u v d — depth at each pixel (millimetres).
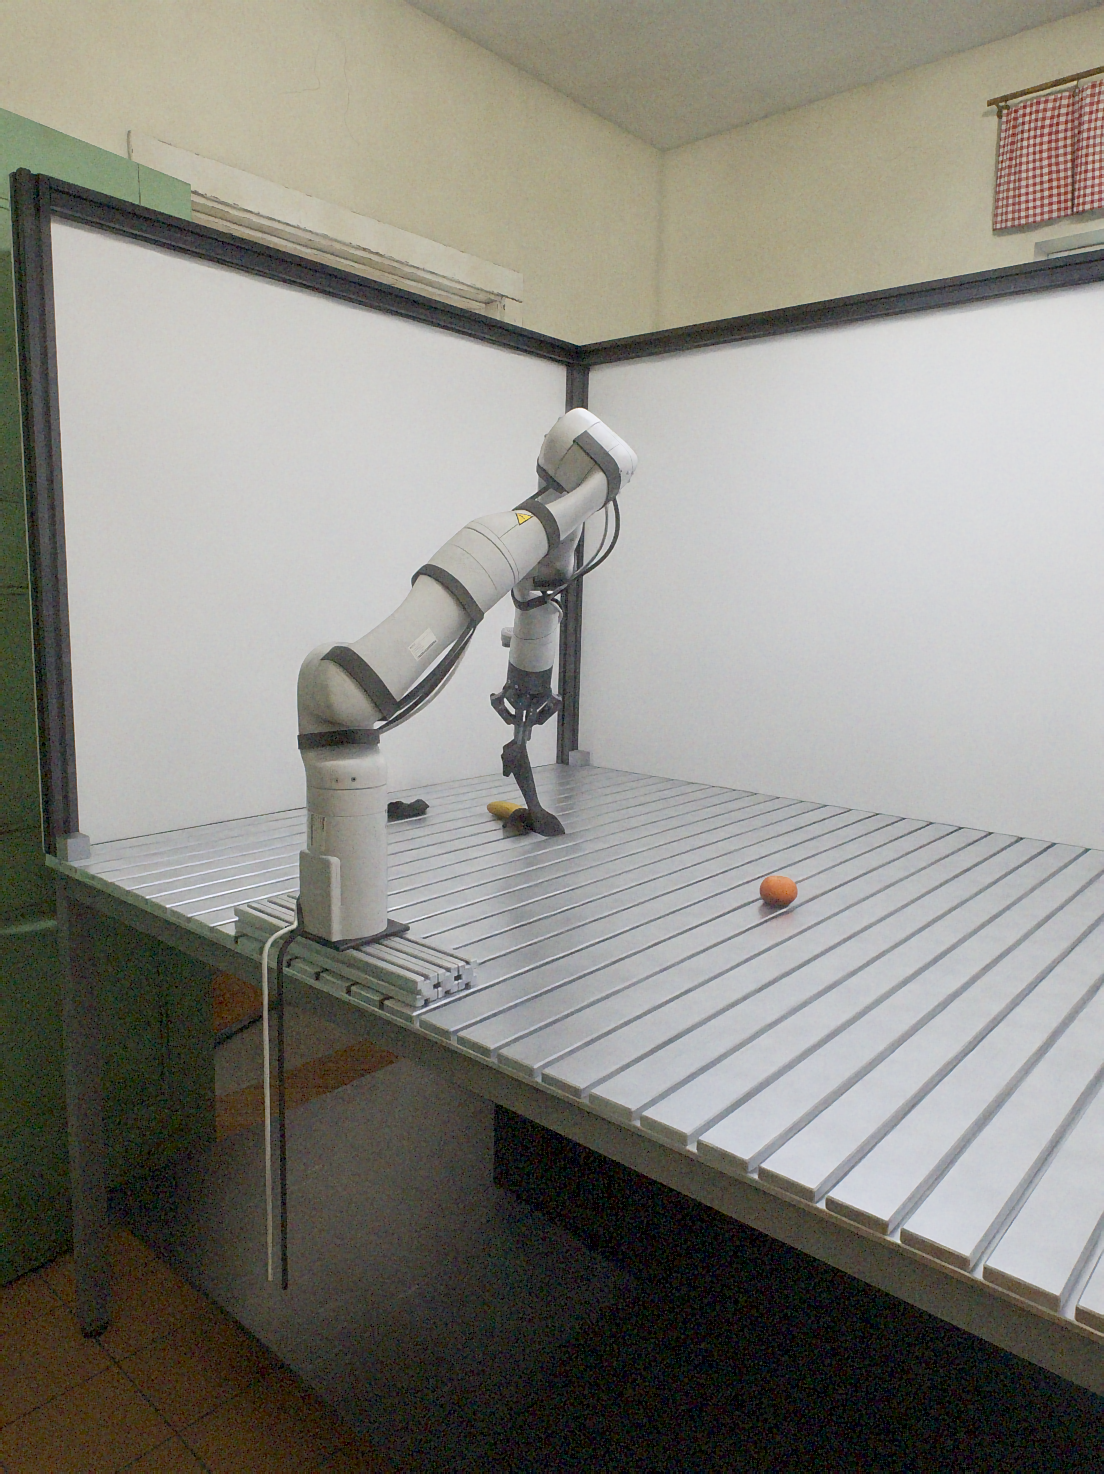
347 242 2217
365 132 2234
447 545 1148
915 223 2538
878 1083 889
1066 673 1762
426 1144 1879
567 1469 1189
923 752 1943
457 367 2117
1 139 1590
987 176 2414
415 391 2039
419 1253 1570
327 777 1093
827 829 1864
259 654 1833
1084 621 1735
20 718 1718
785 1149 779
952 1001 1105
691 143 2947
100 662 1611
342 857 1105
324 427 1883
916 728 1947
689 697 2285
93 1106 1635
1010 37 2352
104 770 1637
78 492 1554
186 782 1751
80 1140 1625
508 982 1099
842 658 2033
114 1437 1492
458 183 2448
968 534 1848
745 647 2177
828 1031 993
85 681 1597
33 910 1768
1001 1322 655
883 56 2453
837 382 1984
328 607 1937
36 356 1448
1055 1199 722
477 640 2257
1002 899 1449
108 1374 1611
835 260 2687
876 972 1154
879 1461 1210
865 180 2613
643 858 1629
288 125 2093
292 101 2093
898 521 1931
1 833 1707
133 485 1619
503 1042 955
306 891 1132
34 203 1431
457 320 2050
